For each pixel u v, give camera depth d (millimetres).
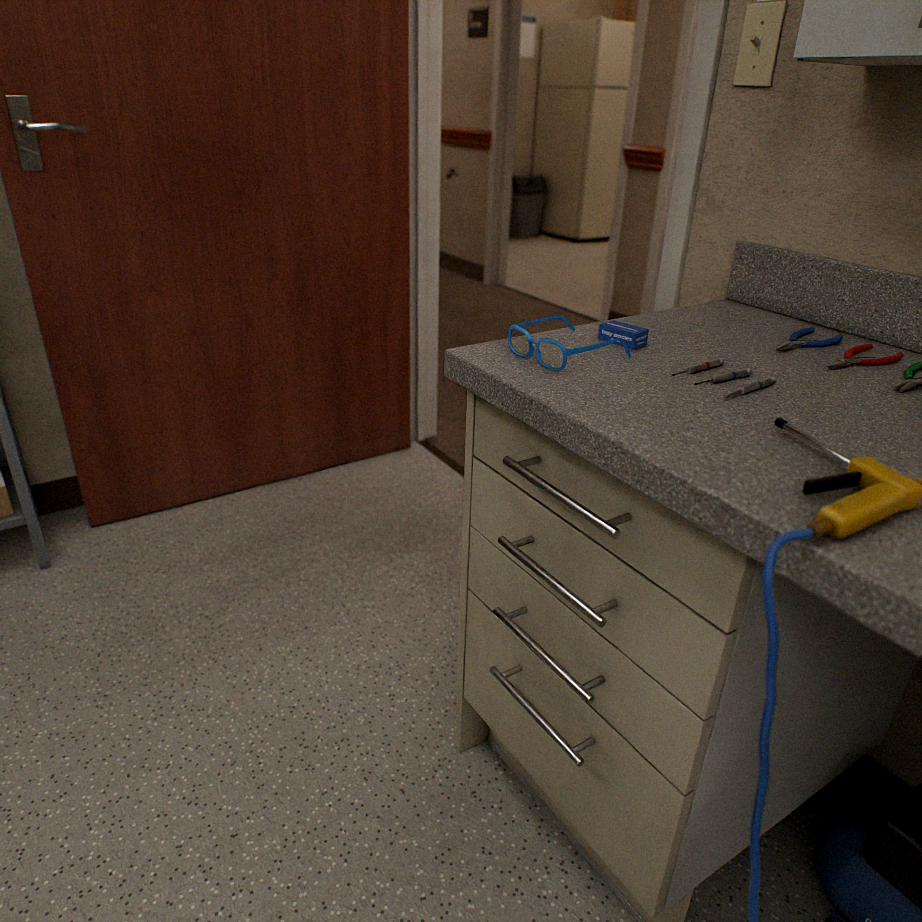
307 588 1776
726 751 835
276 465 2218
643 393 843
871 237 1041
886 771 1218
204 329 1926
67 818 1204
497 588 1078
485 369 901
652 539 769
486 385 901
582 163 5732
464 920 1074
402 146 2023
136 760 1311
